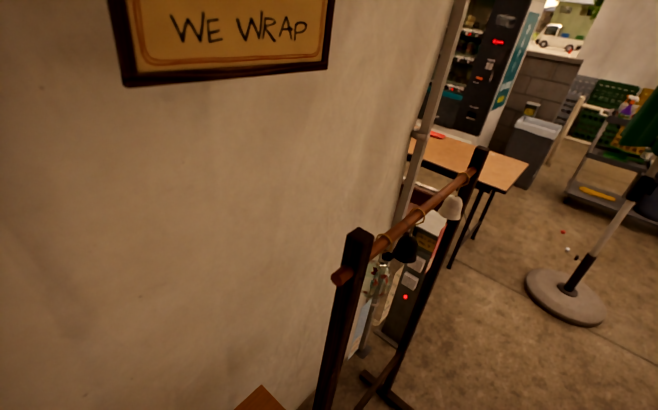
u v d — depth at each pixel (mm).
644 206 3037
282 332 996
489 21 3066
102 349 514
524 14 2885
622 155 3183
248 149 609
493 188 1898
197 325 689
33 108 341
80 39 348
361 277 517
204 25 356
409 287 1514
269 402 720
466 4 884
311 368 1343
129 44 307
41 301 415
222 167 567
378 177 1043
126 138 423
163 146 468
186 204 542
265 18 409
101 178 419
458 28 911
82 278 448
